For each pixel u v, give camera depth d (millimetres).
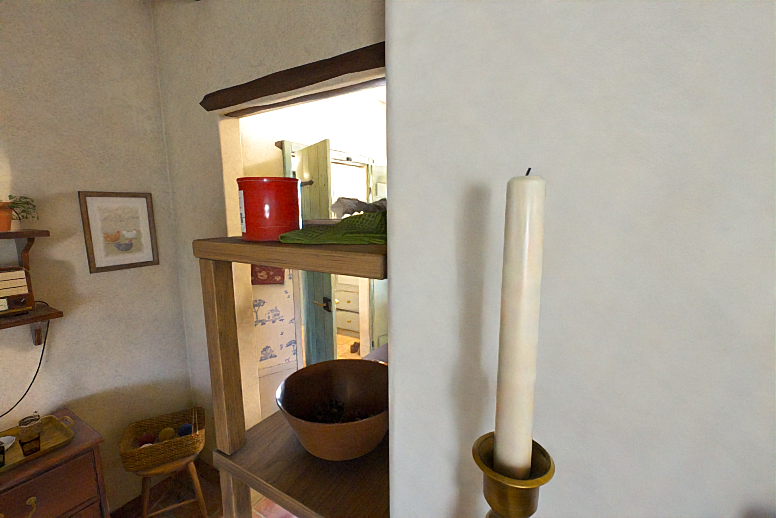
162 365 1954
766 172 198
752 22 193
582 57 236
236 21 1467
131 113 1739
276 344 2189
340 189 4216
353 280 4307
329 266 395
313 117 2787
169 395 1999
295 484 521
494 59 265
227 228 1707
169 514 1910
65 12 1505
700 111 209
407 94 306
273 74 1394
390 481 385
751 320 210
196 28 1611
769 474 215
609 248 243
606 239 243
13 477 1178
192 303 1966
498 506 204
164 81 1807
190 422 1930
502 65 262
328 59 1248
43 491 1254
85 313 1643
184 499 2006
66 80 1525
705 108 207
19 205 1371
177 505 1772
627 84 225
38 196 1478
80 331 1632
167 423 1880
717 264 214
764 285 205
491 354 299
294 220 519
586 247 250
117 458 1801
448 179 297
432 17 285
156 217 1871
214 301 539
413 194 316
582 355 261
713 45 202
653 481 248
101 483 1403
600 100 234
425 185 309
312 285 2520
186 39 1662
